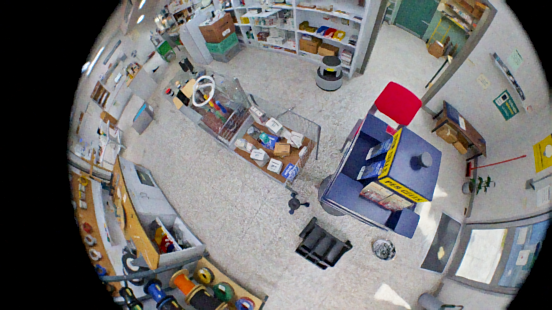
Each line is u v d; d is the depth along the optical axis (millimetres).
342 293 1299
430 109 1957
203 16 1496
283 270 1396
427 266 1331
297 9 1424
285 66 2257
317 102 2027
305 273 1390
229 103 1386
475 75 957
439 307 722
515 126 743
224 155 1792
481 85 971
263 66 2270
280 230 1542
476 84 1031
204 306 660
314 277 1374
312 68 2239
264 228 1543
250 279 1334
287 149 1175
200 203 1594
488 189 1228
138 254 562
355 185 516
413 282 1277
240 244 1471
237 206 1608
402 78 2248
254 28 1967
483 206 1215
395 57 2445
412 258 1399
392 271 1364
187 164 1746
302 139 1267
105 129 1094
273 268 1399
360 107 2014
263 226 1550
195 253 1217
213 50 2092
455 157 1810
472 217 1363
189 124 1943
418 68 2394
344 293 1298
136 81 1597
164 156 1776
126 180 873
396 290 1263
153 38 2353
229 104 1382
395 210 492
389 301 1211
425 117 2008
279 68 2243
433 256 1370
